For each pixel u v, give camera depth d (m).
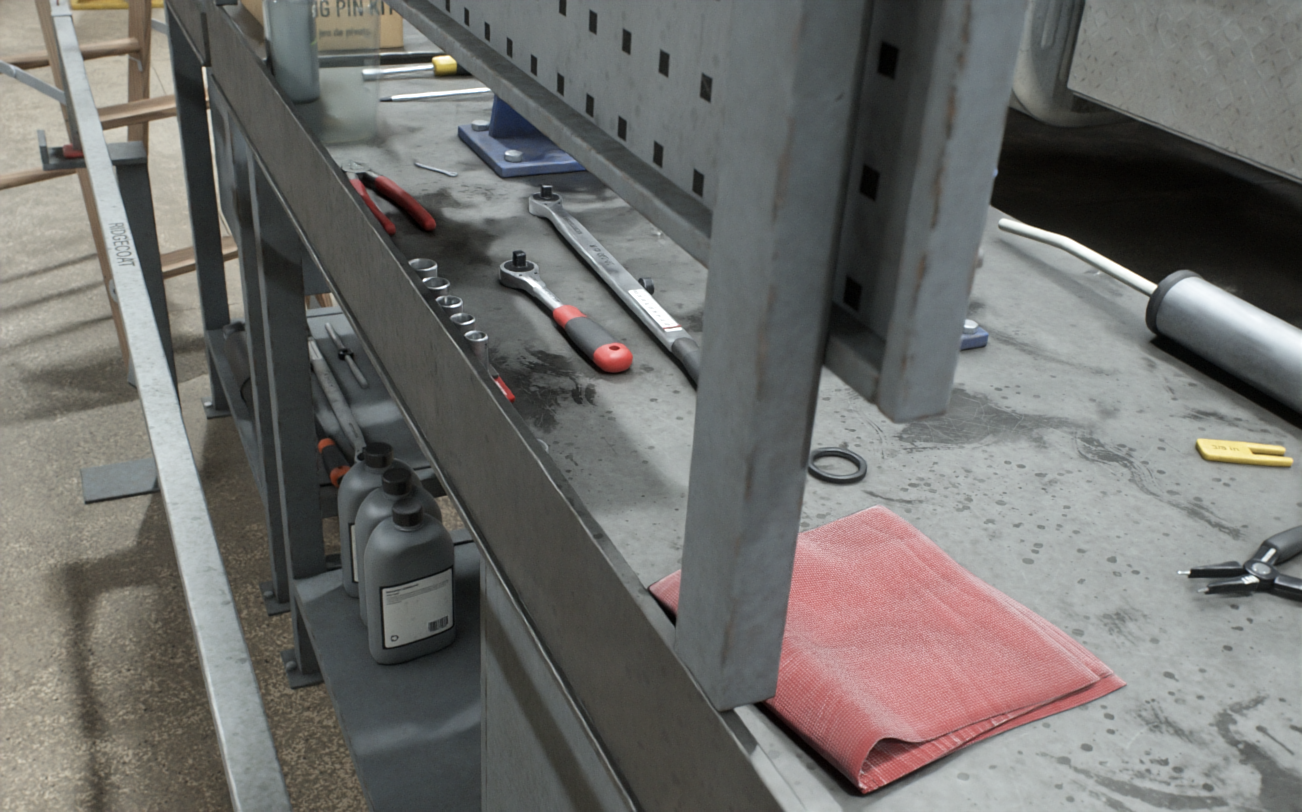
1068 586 0.728
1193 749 0.616
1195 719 0.635
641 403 0.889
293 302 1.655
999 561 0.746
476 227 1.165
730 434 0.425
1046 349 1.007
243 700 0.676
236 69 1.366
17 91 4.538
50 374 2.739
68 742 1.804
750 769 0.453
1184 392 0.955
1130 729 0.626
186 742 1.818
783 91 0.361
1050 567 0.744
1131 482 0.835
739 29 0.378
